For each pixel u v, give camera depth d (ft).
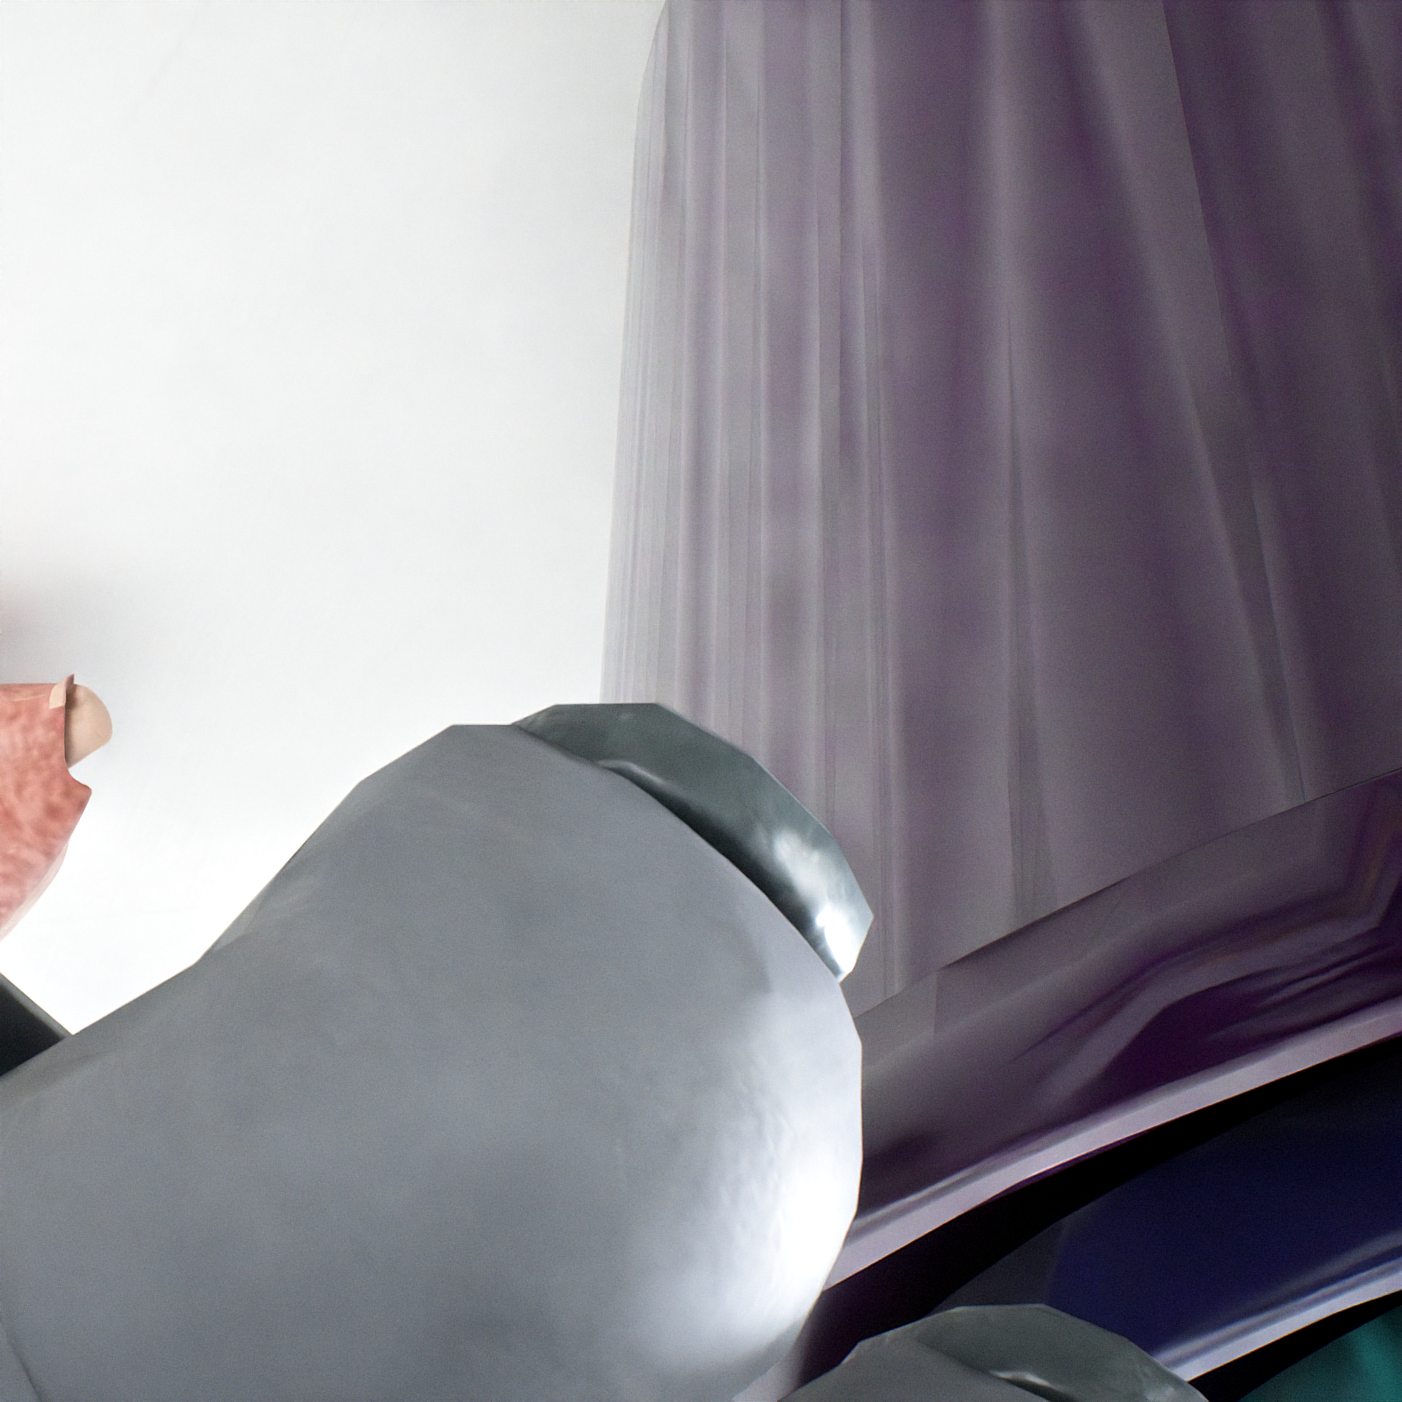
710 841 0.206
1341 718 0.313
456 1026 0.188
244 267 0.618
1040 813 0.338
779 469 0.414
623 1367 0.190
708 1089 0.188
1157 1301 0.354
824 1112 0.194
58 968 0.861
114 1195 0.202
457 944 0.191
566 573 0.707
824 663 0.385
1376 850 0.295
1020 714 0.348
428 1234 0.187
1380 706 0.311
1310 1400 0.399
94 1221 0.203
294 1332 0.193
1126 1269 0.360
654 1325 0.189
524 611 0.720
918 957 0.345
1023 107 0.398
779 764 0.387
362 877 0.196
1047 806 0.338
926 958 0.344
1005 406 0.374
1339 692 0.315
